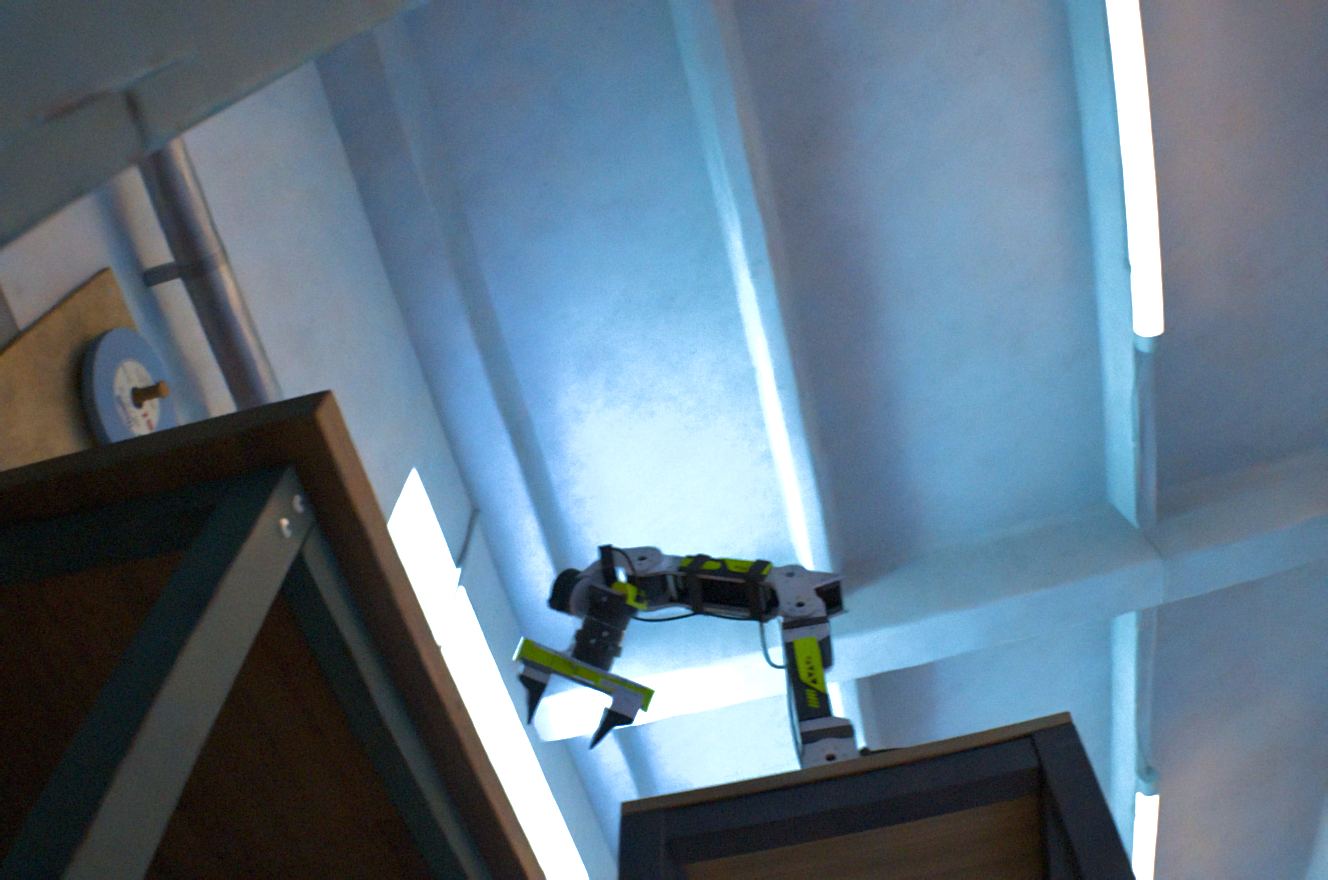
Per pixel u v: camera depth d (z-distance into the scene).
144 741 0.487
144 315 1.581
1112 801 3.883
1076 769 0.824
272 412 0.727
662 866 0.850
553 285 2.884
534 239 2.824
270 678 0.812
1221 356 3.046
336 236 2.445
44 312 1.327
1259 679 3.646
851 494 3.211
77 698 0.827
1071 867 0.775
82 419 1.345
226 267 1.599
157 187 1.504
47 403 1.274
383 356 2.605
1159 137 2.743
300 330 2.155
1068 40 2.623
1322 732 3.805
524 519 3.088
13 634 0.797
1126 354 2.910
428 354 2.846
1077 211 2.834
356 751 0.847
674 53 2.619
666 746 3.641
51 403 1.283
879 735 3.658
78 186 0.207
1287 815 4.020
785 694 3.554
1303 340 3.031
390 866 0.913
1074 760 0.833
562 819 3.250
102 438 1.339
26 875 0.406
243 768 0.859
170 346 1.643
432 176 2.682
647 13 2.571
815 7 2.577
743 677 3.128
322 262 2.335
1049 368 3.046
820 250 2.865
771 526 3.251
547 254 2.844
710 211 2.807
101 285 1.443
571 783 3.446
